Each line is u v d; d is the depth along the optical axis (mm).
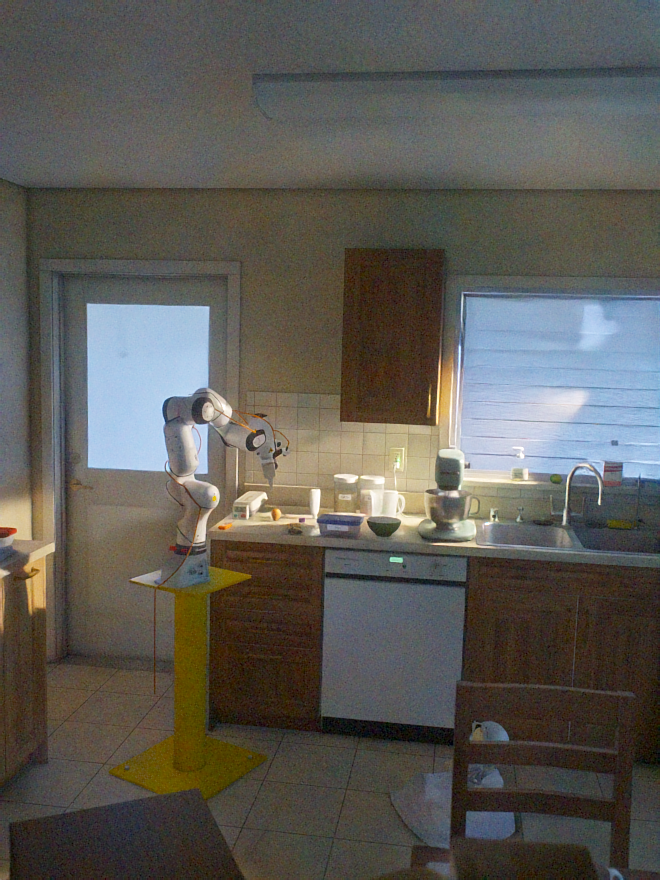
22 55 2176
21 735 3205
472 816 2923
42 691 3346
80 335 4330
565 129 2761
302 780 3337
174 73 2289
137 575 4439
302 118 2718
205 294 4209
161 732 3706
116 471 4388
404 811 3123
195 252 4092
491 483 3938
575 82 2160
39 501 4364
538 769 3477
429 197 3902
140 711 3906
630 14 1794
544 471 4066
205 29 1954
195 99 2535
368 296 3674
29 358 4278
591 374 3949
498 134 2852
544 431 4027
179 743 3350
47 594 4402
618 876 1451
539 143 2963
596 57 2066
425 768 3459
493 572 3463
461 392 3996
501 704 1960
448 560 3484
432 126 2772
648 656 3411
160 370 4307
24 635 3185
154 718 3839
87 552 4470
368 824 3047
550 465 4035
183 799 1682
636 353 3863
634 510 3910
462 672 3769
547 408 3994
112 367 4342
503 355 3952
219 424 3369
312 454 4116
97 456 4411
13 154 3403
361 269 3666
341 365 3724
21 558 3068
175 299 4235
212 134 2969
